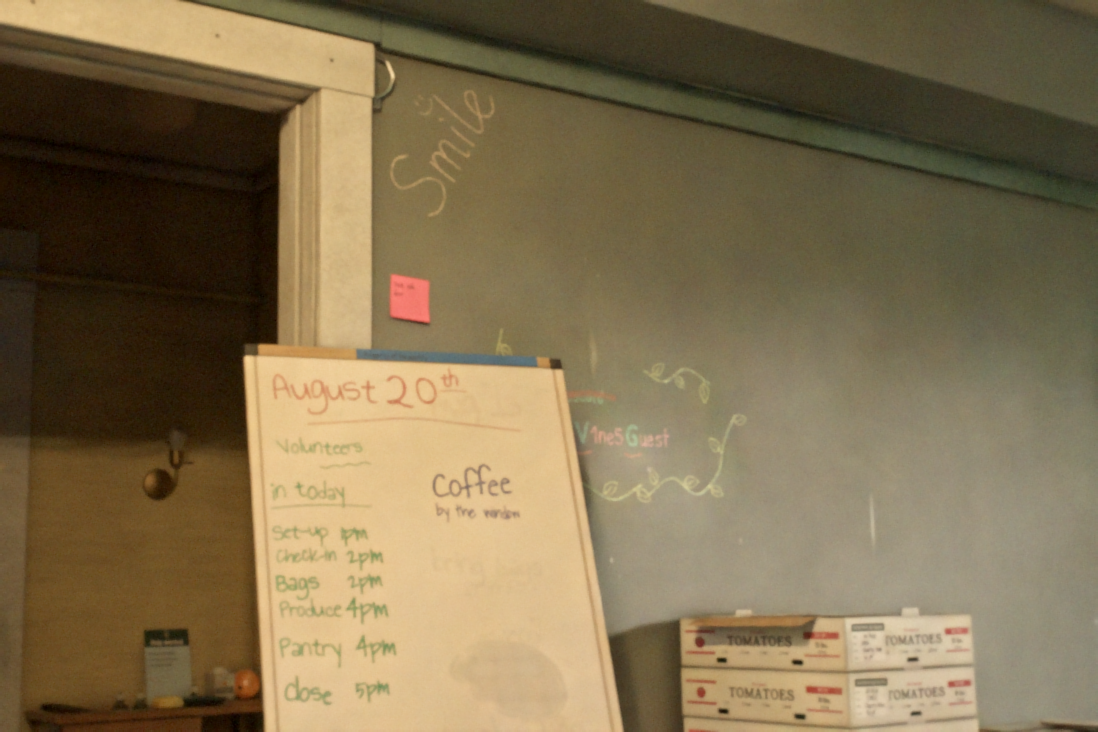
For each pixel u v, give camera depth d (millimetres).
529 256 2973
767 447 3276
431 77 2896
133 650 4461
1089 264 4073
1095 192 4100
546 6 2835
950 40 3341
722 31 2977
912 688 2732
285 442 2526
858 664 2661
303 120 2770
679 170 3241
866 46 3171
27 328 4394
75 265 4525
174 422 4636
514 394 2738
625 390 3066
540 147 3028
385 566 2482
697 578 3107
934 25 3315
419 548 2520
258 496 2458
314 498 2495
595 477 2990
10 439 4320
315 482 2510
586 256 3057
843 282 3493
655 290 3152
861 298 3521
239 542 4704
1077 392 3960
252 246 4876
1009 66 3455
